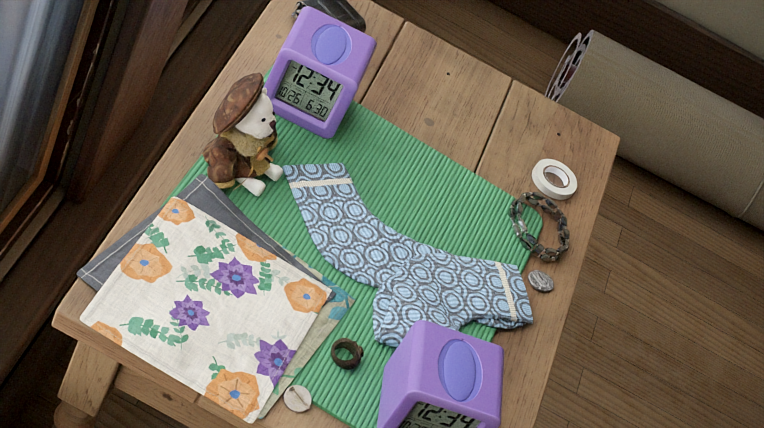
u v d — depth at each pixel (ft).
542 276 4.268
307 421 3.616
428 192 4.326
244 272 3.831
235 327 3.696
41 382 5.663
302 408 3.625
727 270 7.847
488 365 3.592
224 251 3.854
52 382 5.808
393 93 4.593
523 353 4.045
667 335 7.327
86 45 3.853
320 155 4.260
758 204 7.848
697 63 8.475
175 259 3.773
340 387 3.711
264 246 3.923
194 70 4.907
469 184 4.418
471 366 3.569
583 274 7.399
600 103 7.774
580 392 6.841
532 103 4.825
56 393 5.781
